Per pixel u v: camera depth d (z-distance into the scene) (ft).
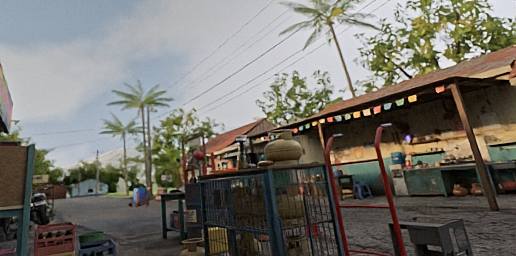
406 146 25.376
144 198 41.140
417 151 24.586
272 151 6.753
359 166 29.067
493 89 20.535
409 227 7.017
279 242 5.712
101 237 11.748
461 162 20.391
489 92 20.718
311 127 29.898
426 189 22.029
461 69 25.471
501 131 20.026
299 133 36.298
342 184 28.730
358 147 29.308
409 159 23.856
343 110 21.396
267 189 6.056
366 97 33.785
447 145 22.557
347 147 30.384
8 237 17.725
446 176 21.629
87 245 10.464
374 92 35.276
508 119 19.750
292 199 6.508
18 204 8.478
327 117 22.718
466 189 20.643
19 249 8.255
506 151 19.724
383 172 5.032
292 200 6.485
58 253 8.681
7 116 19.355
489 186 14.103
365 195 25.811
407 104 23.089
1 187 8.397
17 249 8.233
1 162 8.567
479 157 14.507
